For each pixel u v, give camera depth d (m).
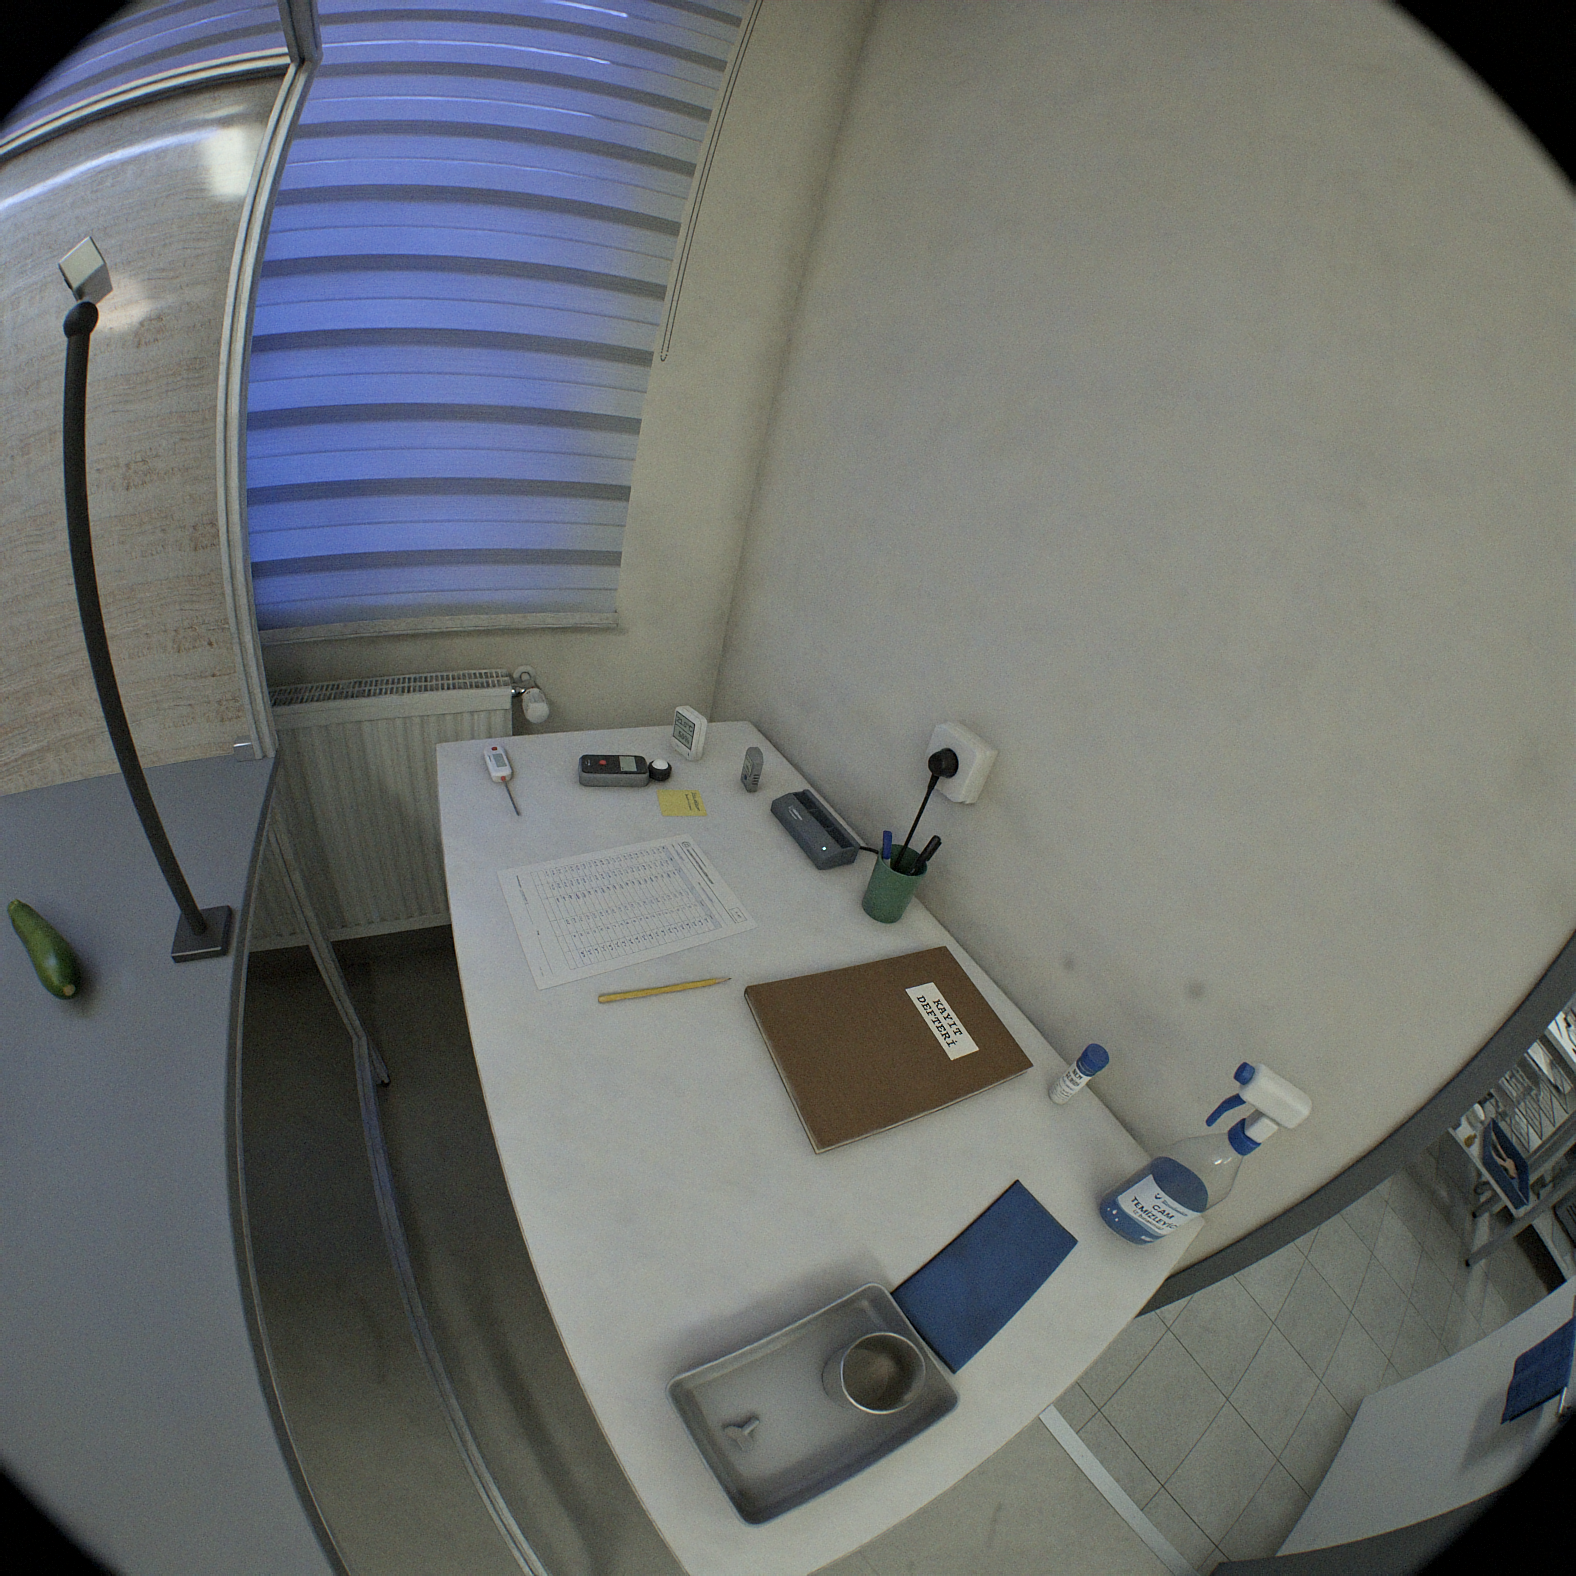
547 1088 0.514
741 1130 0.524
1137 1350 0.802
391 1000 1.278
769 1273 0.407
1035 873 0.706
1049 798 0.678
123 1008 0.307
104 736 0.488
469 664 1.111
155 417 0.351
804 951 0.748
